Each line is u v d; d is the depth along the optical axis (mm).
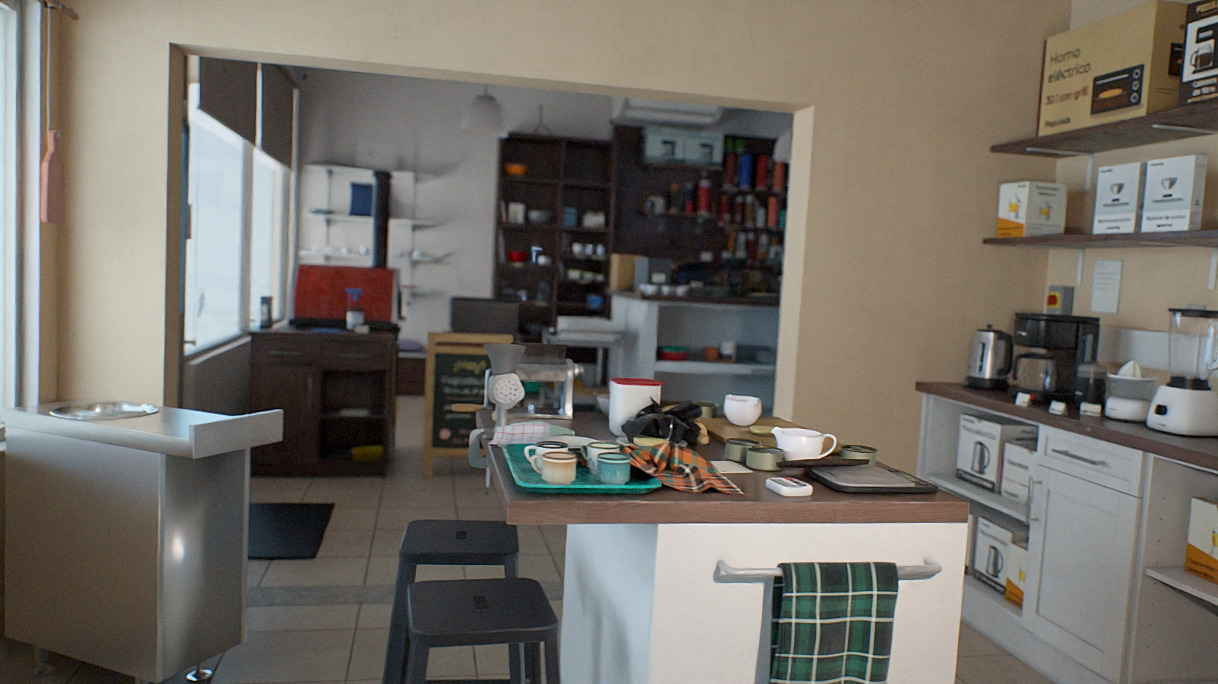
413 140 8885
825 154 3657
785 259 3859
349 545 4116
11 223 2900
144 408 2855
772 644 1610
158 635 2471
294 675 2822
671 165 9162
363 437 5622
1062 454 2927
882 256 3746
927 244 3783
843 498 1670
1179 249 3229
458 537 2167
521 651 2095
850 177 3687
